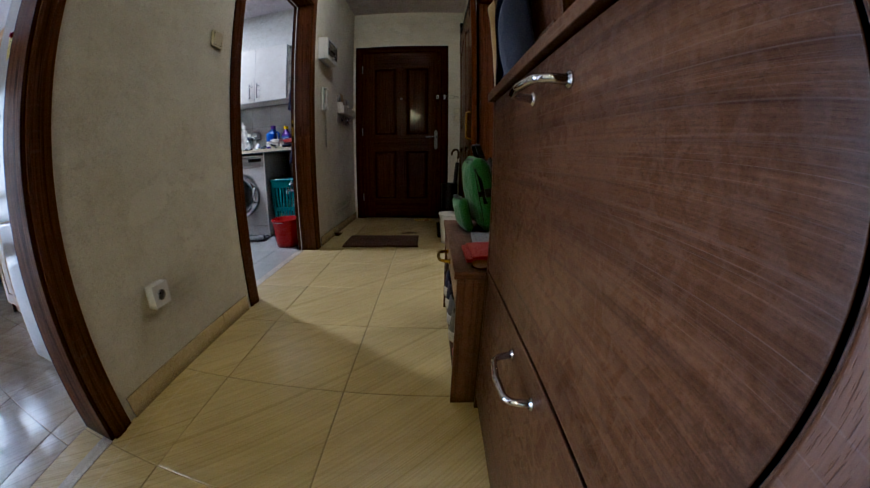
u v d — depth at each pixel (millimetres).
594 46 225
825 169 53
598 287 251
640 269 191
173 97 905
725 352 108
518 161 507
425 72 3517
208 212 1215
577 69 265
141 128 779
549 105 352
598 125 241
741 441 84
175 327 996
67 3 337
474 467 708
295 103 2289
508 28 890
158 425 720
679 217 150
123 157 722
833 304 51
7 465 281
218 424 785
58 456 444
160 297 899
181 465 607
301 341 1288
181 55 889
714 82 106
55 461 422
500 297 647
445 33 3370
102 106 597
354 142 3806
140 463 565
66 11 347
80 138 542
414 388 1026
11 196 382
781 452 62
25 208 392
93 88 545
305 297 1721
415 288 1867
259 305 1600
